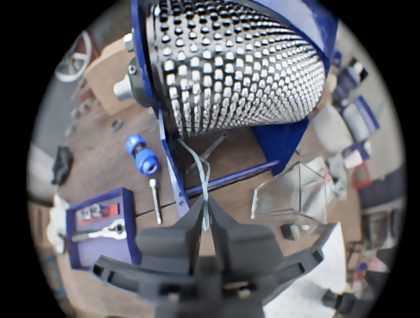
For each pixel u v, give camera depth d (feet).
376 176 3.406
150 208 0.747
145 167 0.681
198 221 0.273
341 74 1.350
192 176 0.848
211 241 0.752
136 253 0.582
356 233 4.466
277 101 0.326
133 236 0.614
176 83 0.199
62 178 0.515
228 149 0.985
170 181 0.827
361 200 5.344
